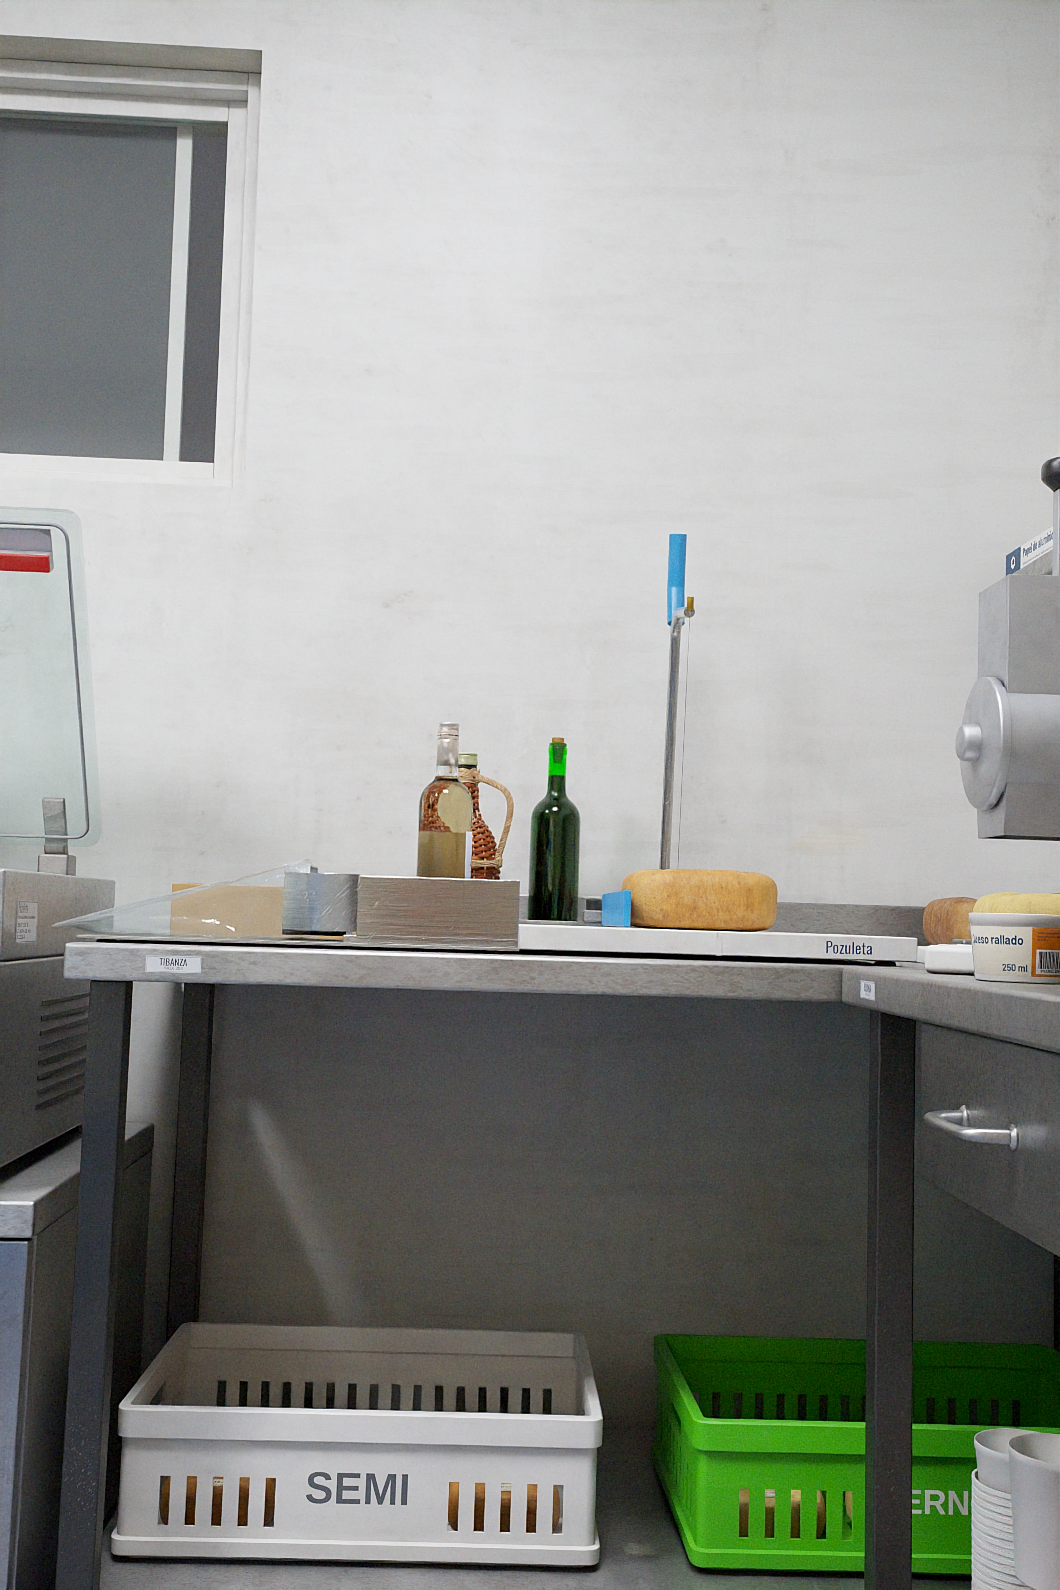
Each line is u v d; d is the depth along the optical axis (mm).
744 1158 2515
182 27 2613
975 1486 1611
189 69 2684
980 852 2562
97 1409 1782
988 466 2607
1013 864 2562
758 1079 2524
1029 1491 1462
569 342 2598
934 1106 1525
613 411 2593
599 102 2628
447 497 2573
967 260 2630
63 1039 2134
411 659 2553
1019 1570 1475
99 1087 1806
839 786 2562
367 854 2528
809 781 2560
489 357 2592
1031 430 2614
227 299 2692
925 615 2586
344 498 2568
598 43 2635
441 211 2606
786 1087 2525
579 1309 2489
